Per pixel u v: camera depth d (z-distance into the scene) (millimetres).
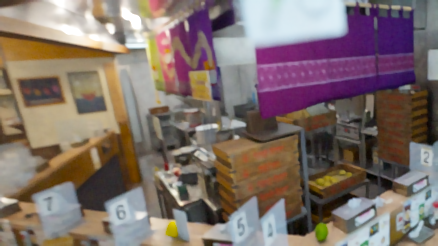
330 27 441
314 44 2335
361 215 1641
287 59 2209
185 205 2640
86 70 5511
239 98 10452
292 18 410
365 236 1647
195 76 2427
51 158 5367
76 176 3634
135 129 8531
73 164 3605
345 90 2602
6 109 6734
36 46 5029
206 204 2663
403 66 3122
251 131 2422
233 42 2940
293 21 412
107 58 5691
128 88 8271
